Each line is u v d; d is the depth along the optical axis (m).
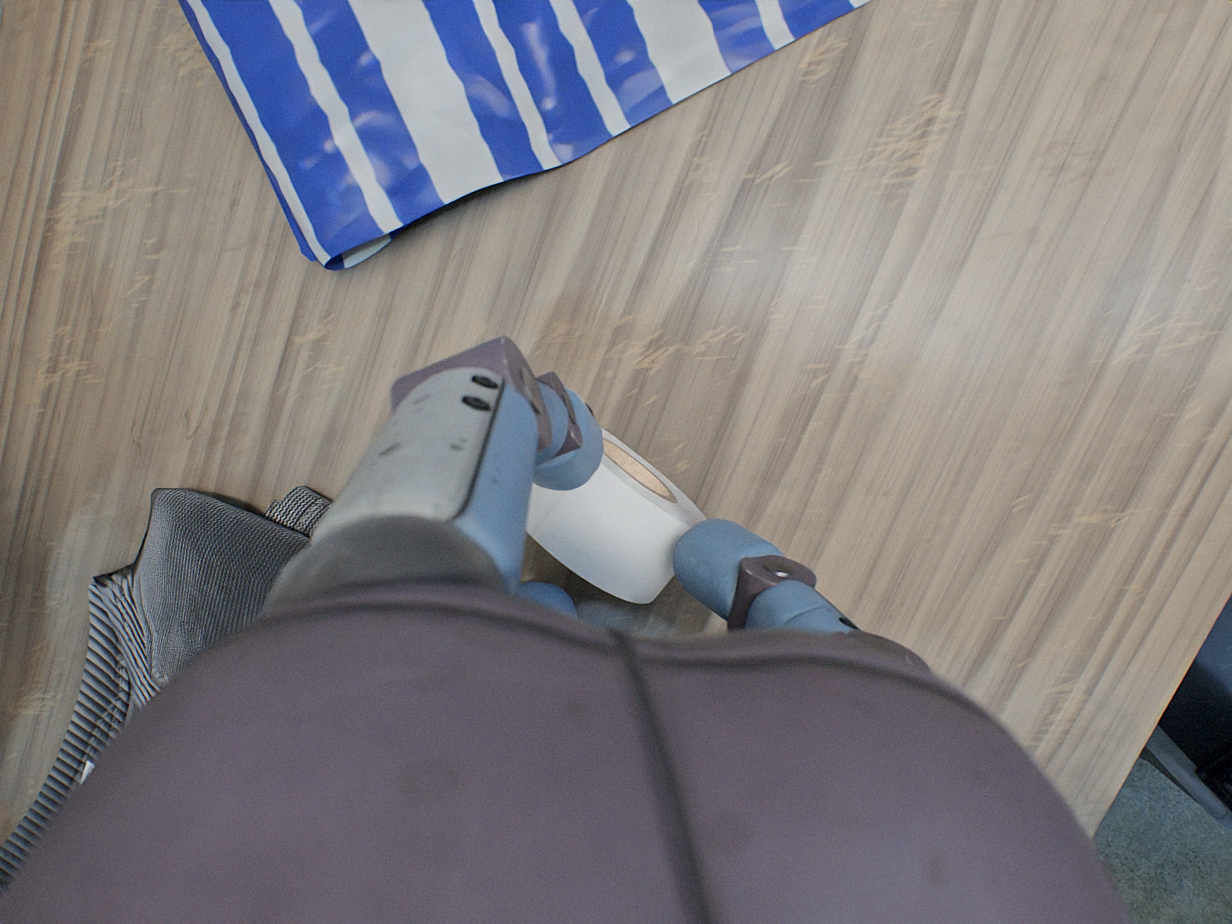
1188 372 0.194
